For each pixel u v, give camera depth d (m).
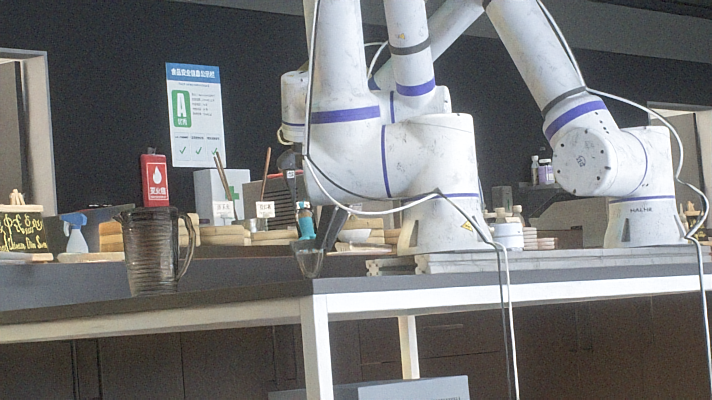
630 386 7.367
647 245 4.539
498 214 8.319
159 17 10.154
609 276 4.323
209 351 5.637
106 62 9.826
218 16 10.504
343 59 3.990
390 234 6.902
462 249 3.908
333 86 3.994
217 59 10.461
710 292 9.523
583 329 7.161
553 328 7.010
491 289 3.991
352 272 6.150
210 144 10.341
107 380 5.318
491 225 4.515
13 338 4.098
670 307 7.655
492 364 6.700
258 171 10.617
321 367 3.558
